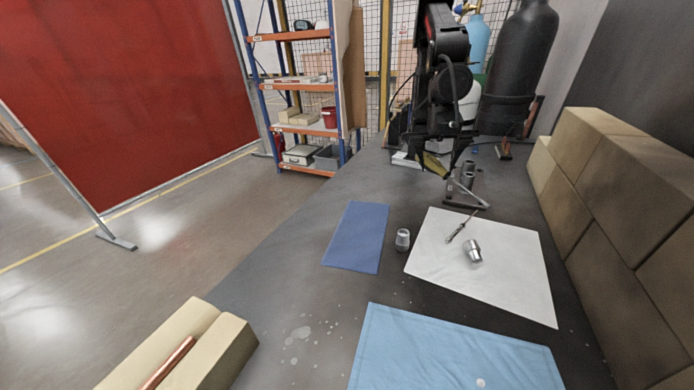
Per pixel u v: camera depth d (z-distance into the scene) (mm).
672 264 253
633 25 604
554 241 501
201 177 2668
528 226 547
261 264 489
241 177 2617
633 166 332
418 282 433
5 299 1389
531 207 608
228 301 419
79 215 2120
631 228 314
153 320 1227
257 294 428
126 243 1711
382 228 565
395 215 608
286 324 378
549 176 594
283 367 327
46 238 1861
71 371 1044
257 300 418
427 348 337
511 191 677
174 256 1618
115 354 1095
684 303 234
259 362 334
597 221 383
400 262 475
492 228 546
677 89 441
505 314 375
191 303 348
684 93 426
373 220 591
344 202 672
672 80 456
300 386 307
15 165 3293
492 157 882
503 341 340
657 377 247
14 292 1429
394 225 574
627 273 307
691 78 419
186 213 2061
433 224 568
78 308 1311
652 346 258
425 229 554
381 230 558
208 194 2328
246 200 2195
